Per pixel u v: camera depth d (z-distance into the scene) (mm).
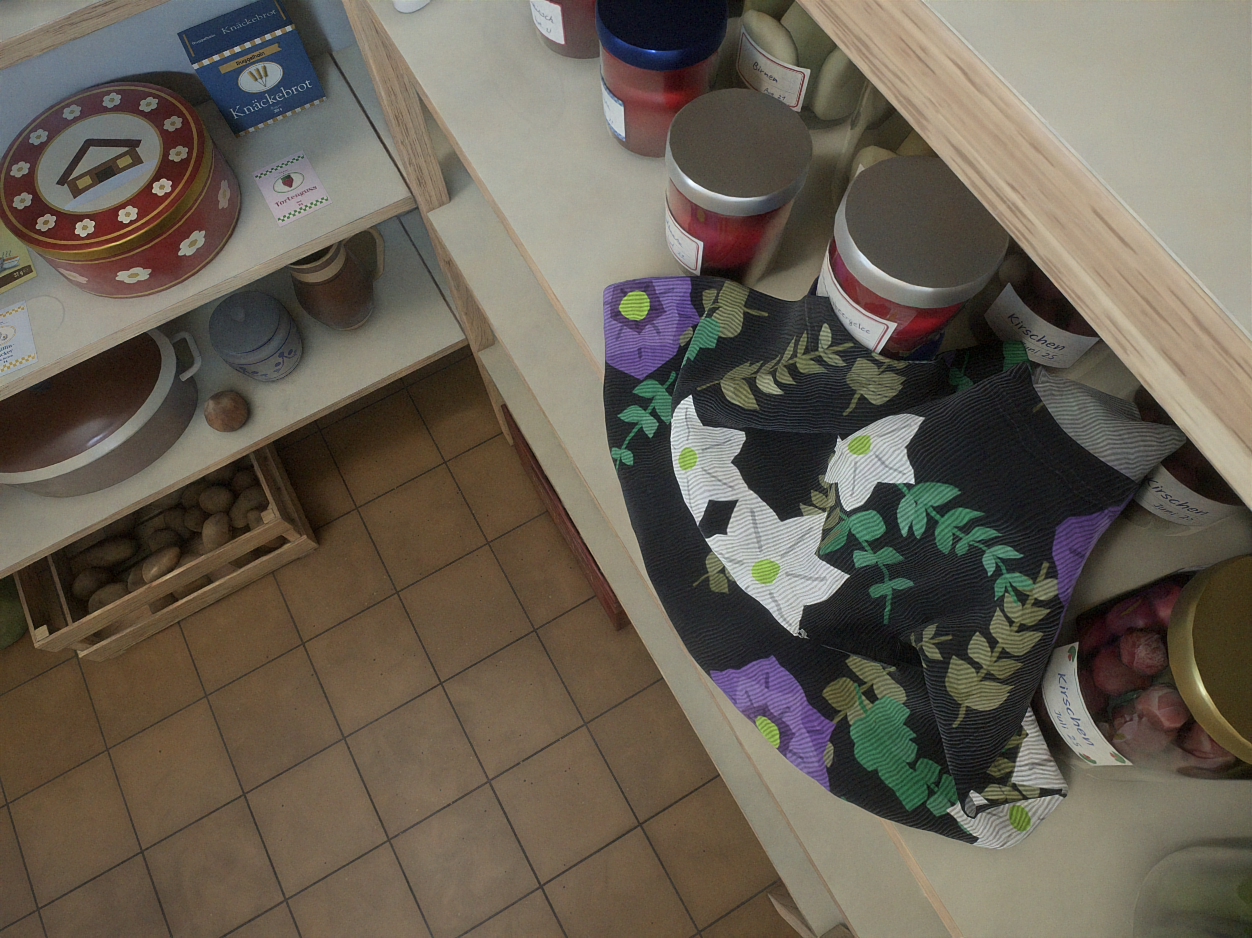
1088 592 448
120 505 1201
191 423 1250
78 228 842
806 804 731
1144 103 123
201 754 1449
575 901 1365
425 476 1644
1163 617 343
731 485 440
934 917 697
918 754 409
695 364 464
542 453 1232
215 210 914
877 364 398
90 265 860
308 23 1024
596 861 1388
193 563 1375
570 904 1364
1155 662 335
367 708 1480
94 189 861
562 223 538
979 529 370
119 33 911
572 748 1456
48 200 856
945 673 388
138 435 1149
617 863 1387
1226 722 289
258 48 926
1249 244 114
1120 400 409
